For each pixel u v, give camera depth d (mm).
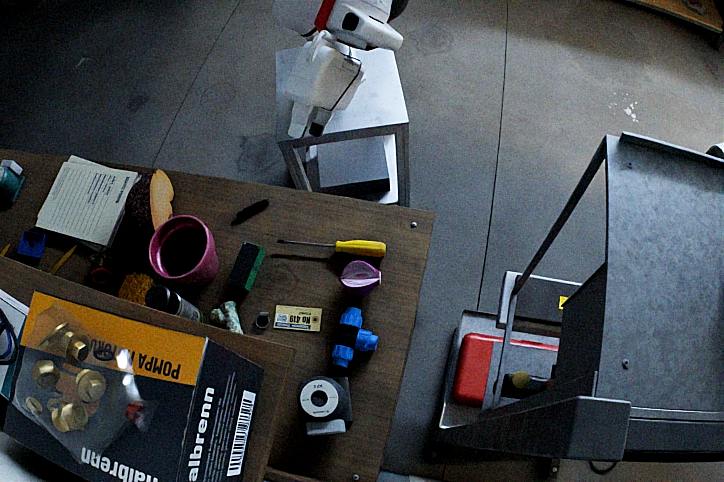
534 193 2021
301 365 952
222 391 387
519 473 1569
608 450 238
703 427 322
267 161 2210
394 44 557
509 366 1029
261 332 986
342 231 1062
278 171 2181
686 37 2366
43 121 2542
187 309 928
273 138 2260
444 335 1819
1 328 394
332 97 624
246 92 2400
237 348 510
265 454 461
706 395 333
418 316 1859
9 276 576
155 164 2277
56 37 2920
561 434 262
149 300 853
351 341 931
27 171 1248
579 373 629
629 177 428
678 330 362
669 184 420
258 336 983
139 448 319
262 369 489
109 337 358
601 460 237
